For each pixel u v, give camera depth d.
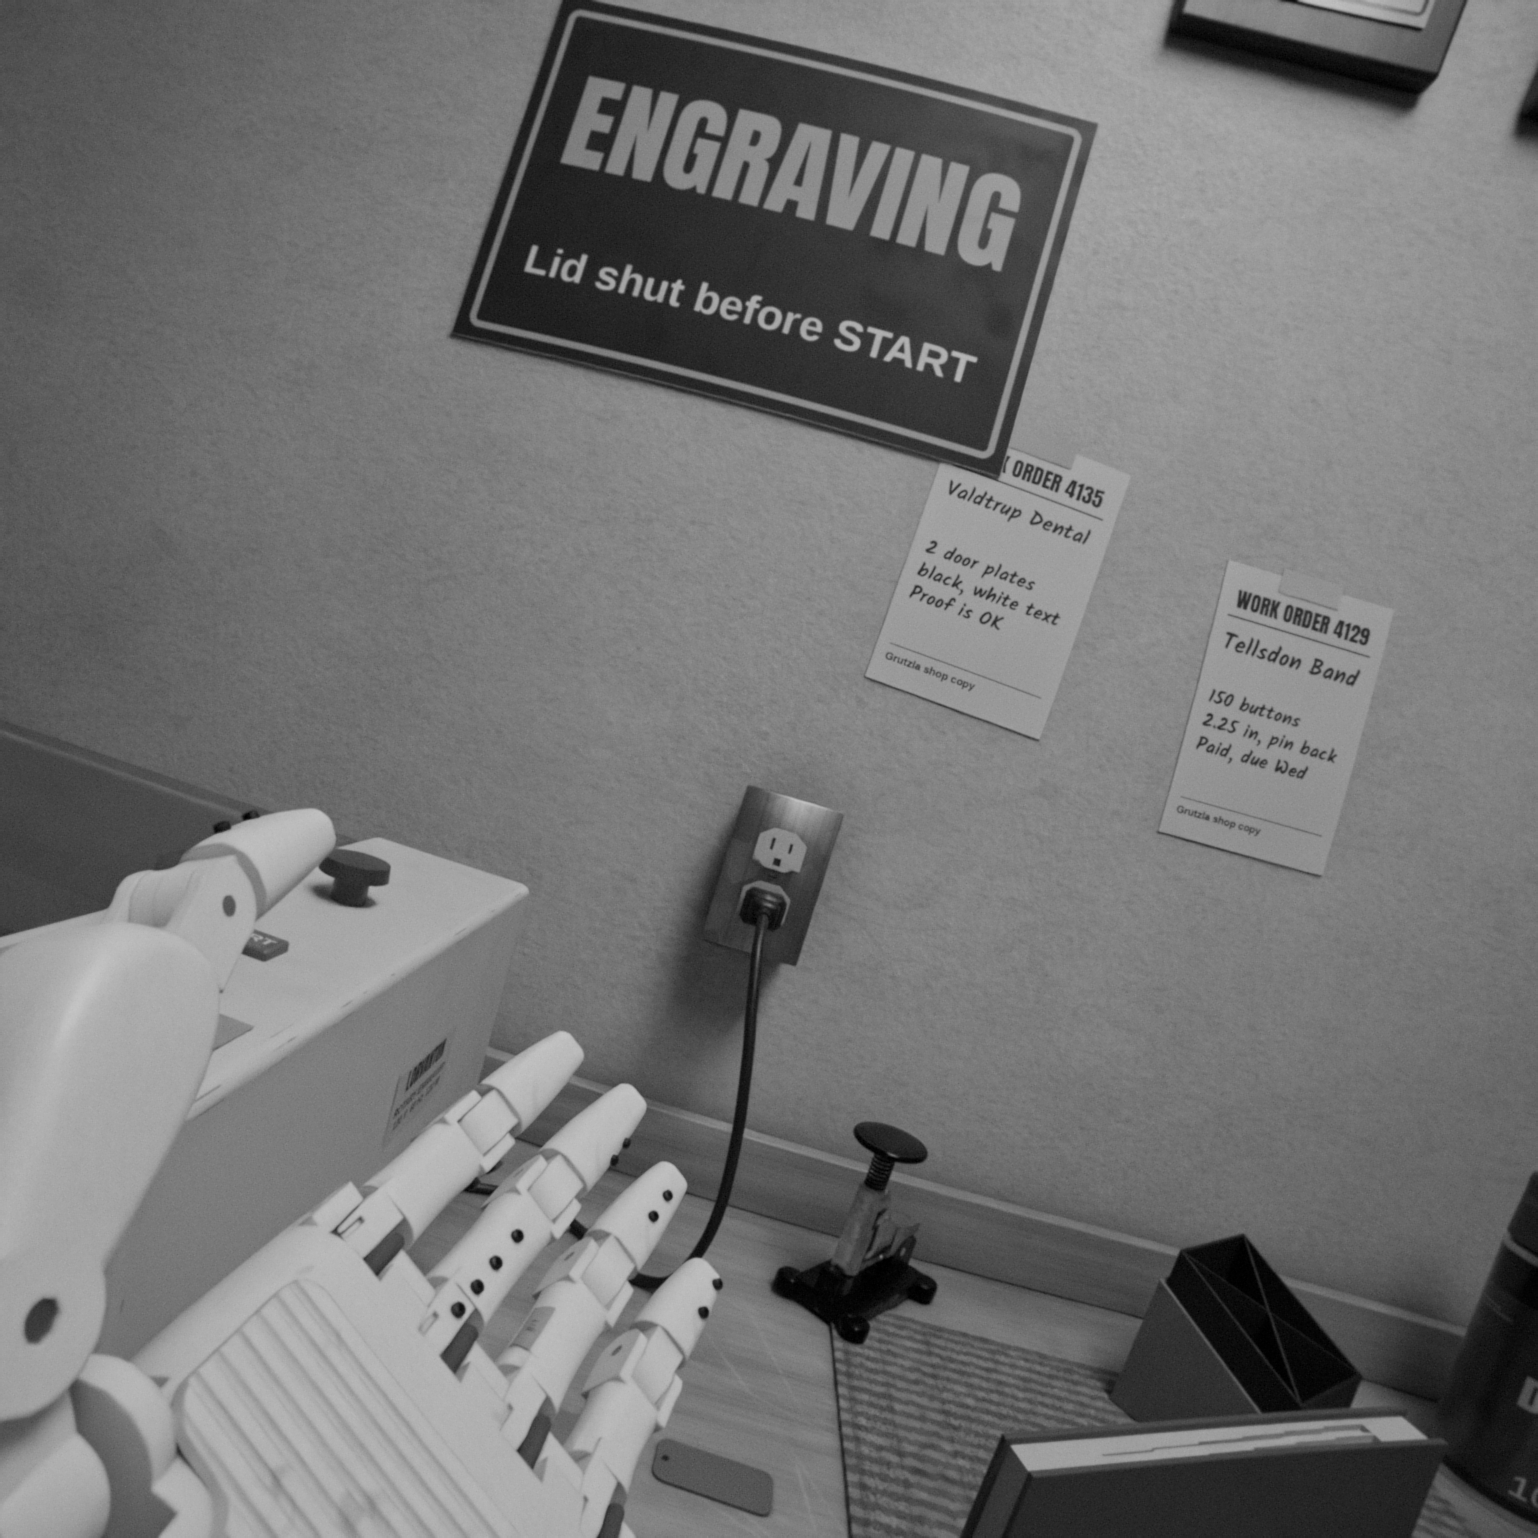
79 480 0.725
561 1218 0.184
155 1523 0.085
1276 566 0.663
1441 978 0.671
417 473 0.704
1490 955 0.667
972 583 0.679
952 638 0.683
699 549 0.693
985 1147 0.703
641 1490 0.398
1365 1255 0.687
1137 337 0.661
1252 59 0.642
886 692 0.689
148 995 0.095
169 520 0.721
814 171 0.667
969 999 0.698
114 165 0.708
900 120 0.660
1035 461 0.671
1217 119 0.646
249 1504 0.088
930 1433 0.483
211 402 0.713
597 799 0.709
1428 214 0.640
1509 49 0.630
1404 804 0.666
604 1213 0.200
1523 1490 0.548
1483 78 0.632
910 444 0.675
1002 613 0.679
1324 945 0.676
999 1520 0.282
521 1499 0.123
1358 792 0.668
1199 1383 0.513
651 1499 0.395
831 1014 0.705
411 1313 0.134
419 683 0.713
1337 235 0.645
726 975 0.709
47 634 0.734
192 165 0.703
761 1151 0.687
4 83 0.710
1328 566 0.660
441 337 0.697
